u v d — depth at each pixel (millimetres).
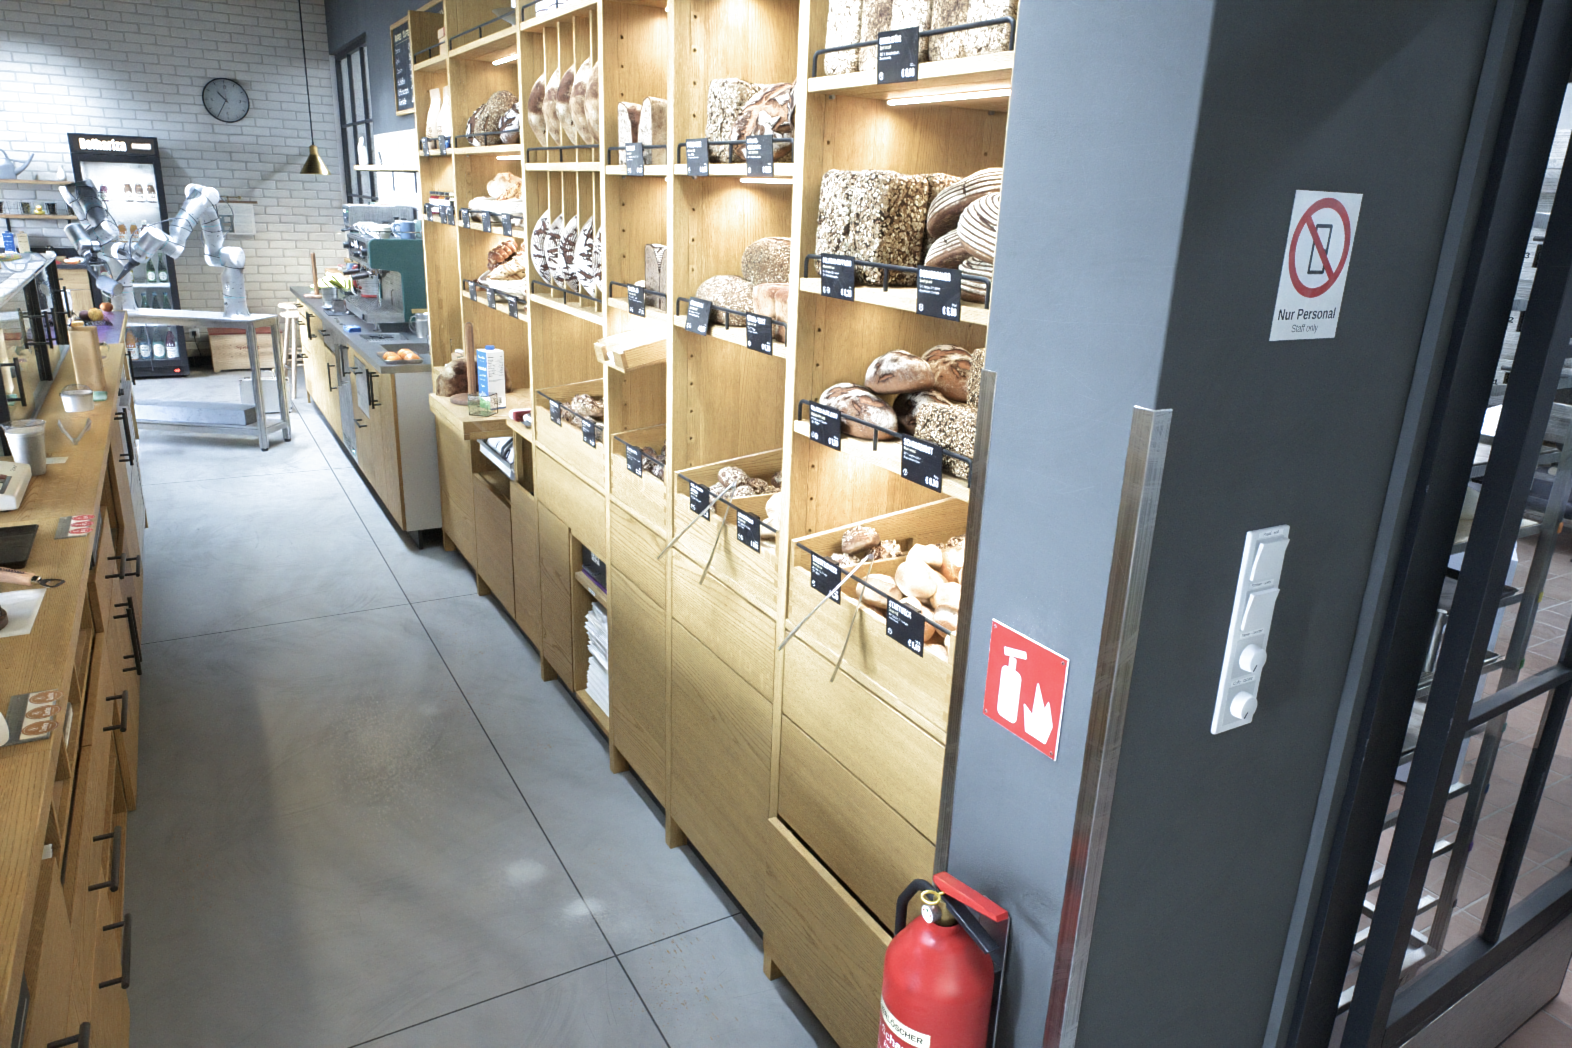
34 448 2732
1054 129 1258
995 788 1512
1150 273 1161
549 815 2947
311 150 8543
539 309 3346
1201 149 1100
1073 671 1343
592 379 3505
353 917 2508
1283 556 1380
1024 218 1320
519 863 2734
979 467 1452
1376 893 2762
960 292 1497
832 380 1982
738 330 2164
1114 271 1205
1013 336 1364
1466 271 1385
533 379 3401
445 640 4039
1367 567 1514
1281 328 1252
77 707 2152
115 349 4704
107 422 3361
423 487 4939
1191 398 1206
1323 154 1203
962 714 1557
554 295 3212
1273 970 1726
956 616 1759
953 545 2178
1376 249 1306
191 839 2774
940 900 1460
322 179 9541
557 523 3357
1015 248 1341
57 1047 1288
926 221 1771
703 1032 2210
